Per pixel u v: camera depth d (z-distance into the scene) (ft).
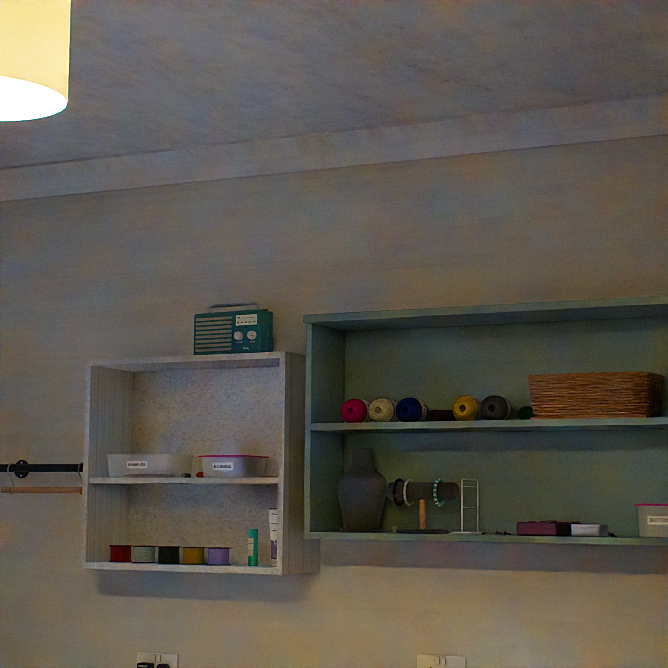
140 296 15.968
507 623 13.818
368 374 14.655
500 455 13.974
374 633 14.388
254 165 15.444
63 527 16.096
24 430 16.456
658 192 13.613
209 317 14.969
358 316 13.916
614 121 13.765
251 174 15.485
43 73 8.025
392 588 14.354
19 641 16.194
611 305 12.868
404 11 11.271
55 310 16.439
